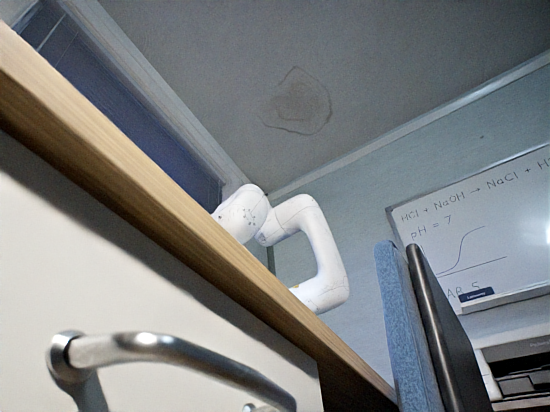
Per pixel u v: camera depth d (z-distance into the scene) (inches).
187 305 8.16
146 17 57.35
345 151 78.40
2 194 5.28
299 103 69.36
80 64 48.37
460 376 15.42
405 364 14.94
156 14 57.02
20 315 4.88
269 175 83.87
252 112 70.91
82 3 50.90
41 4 48.76
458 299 49.94
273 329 11.92
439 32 59.26
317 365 14.65
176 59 62.63
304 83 66.16
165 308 7.48
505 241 50.03
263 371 10.02
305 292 29.58
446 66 63.67
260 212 26.35
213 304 9.09
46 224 5.75
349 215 69.52
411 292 17.45
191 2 55.71
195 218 8.28
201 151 68.89
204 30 58.91
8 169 5.51
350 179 74.06
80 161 6.39
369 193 69.25
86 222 6.48
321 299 28.76
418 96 68.15
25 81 5.41
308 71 64.37
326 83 66.15
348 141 76.32
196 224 8.22
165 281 7.80
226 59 62.67
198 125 69.98
